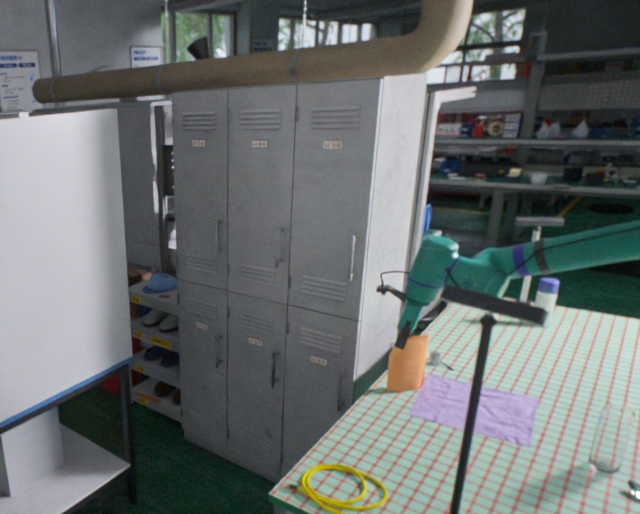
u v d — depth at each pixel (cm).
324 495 146.0
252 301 242.8
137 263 362.9
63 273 198.6
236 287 246.9
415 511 138.4
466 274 161.8
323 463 158.1
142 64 619.6
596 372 193.8
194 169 244.8
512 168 520.5
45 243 190.3
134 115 327.7
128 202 352.5
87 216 200.8
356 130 190.2
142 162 333.9
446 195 849.3
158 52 632.9
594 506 136.0
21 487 238.8
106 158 201.3
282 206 218.9
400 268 229.1
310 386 233.9
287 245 222.4
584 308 429.3
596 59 890.8
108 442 307.4
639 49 440.6
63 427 283.3
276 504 147.4
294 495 146.7
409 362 187.1
